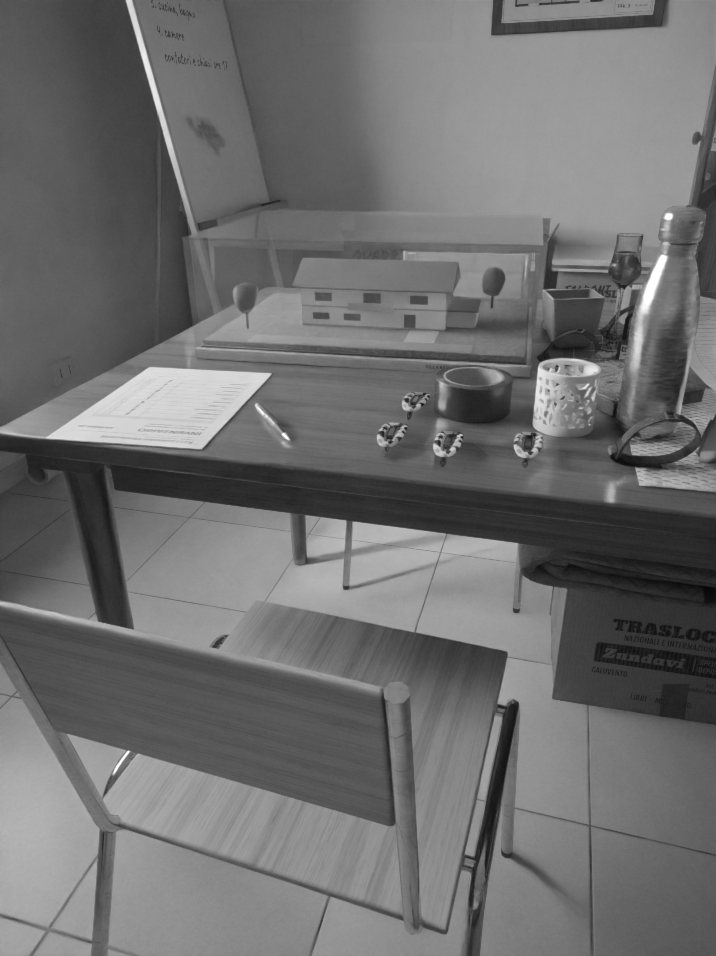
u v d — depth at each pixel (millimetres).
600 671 1454
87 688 561
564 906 1120
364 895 680
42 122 2407
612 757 1376
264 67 2986
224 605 1821
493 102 2811
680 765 1358
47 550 2070
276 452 861
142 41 2199
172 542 2100
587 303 1175
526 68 2733
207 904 1129
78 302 2678
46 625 521
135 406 1003
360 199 3108
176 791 787
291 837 735
